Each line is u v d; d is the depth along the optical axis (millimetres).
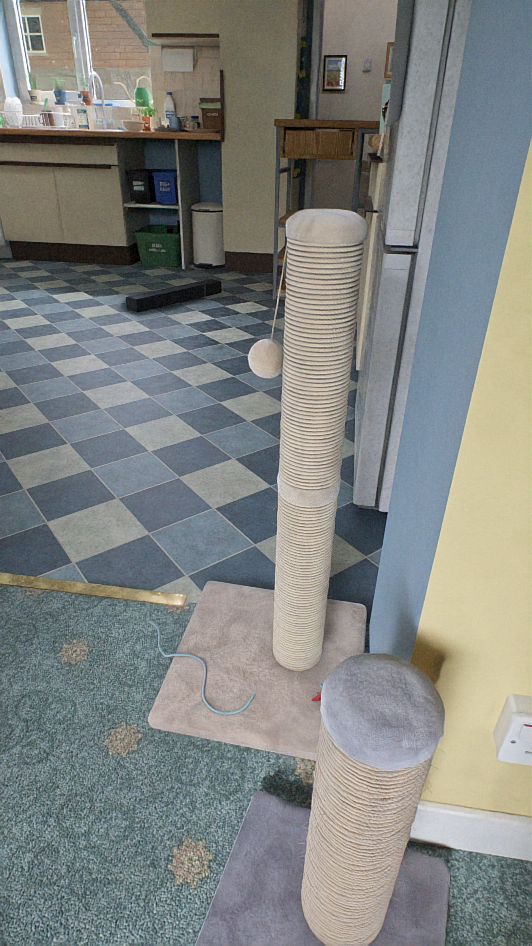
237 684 1024
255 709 980
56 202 4140
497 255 429
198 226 4172
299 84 3652
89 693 1028
